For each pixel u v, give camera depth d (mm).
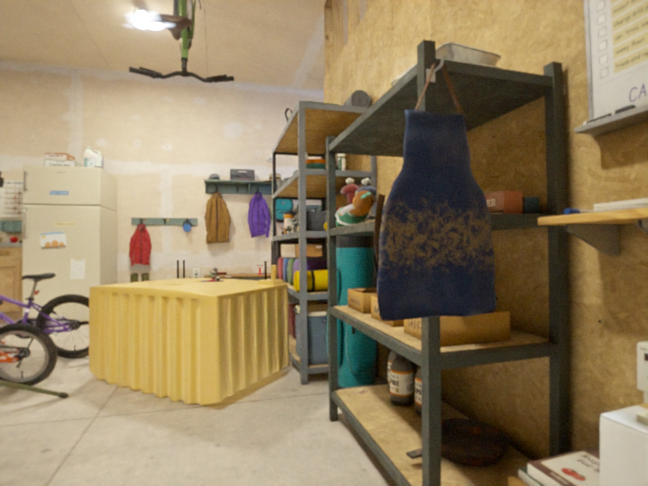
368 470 1395
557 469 867
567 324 1071
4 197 4598
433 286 912
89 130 4875
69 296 2762
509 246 1321
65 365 2677
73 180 4112
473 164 1506
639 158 897
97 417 1847
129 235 4988
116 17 3771
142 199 5037
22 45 4227
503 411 1348
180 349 2063
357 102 2456
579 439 1054
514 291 1299
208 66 4869
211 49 4447
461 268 921
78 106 4844
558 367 1064
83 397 2095
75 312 4098
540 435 1187
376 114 1304
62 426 1743
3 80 4618
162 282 2529
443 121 922
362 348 2022
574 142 1069
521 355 1030
